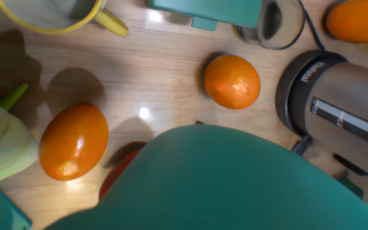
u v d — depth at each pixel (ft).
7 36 0.676
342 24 0.901
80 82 0.762
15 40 0.684
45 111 0.744
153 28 0.807
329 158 1.222
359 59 1.160
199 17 0.603
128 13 0.771
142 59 0.814
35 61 0.710
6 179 0.744
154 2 0.546
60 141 0.549
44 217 0.804
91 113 0.650
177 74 0.865
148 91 0.842
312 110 0.857
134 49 0.799
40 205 0.792
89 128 0.599
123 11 0.765
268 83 1.007
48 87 0.735
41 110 0.740
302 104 0.904
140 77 0.823
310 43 1.042
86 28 0.739
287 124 1.002
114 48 0.777
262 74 0.989
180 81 0.874
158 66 0.837
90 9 0.712
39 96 0.731
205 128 0.174
